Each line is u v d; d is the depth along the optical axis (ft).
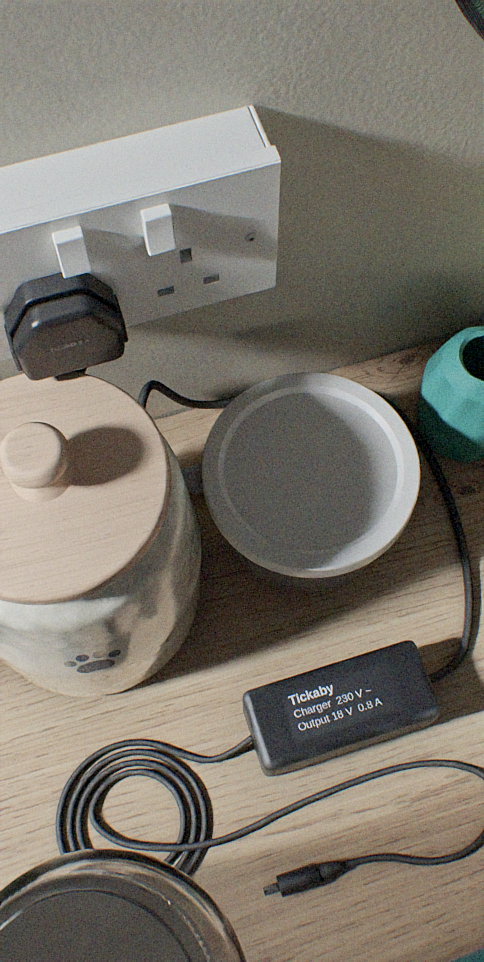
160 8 1.222
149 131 1.388
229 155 1.368
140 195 1.338
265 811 1.775
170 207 1.373
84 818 1.774
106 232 1.378
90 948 1.060
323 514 1.752
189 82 1.338
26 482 1.370
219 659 1.889
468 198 1.761
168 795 1.788
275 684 1.772
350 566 1.712
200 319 1.837
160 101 1.351
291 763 1.724
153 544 1.491
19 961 1.056
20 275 1.402
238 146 1.375
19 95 1.271
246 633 1.909
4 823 1.772
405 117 1.528
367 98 1.467
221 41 1.294
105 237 1.386
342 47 1.366
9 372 1.799
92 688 1.759
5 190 1.348
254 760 1.812
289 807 1.766
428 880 1.725
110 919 1.072
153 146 1.377
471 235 1.867
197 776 1.801
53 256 1.388
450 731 1.829
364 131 1.527
